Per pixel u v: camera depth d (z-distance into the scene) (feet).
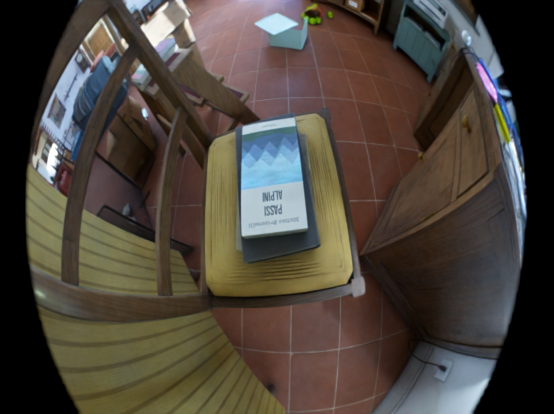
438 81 1.947
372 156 2.903
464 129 0.643
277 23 3.642
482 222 0.370
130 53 0.520
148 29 1.817
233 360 1.597
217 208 1.285
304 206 0.921
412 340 1.908
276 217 0.923
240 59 4.122
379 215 2.612
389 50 3.886
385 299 2.237
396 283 1.867
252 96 3.600
